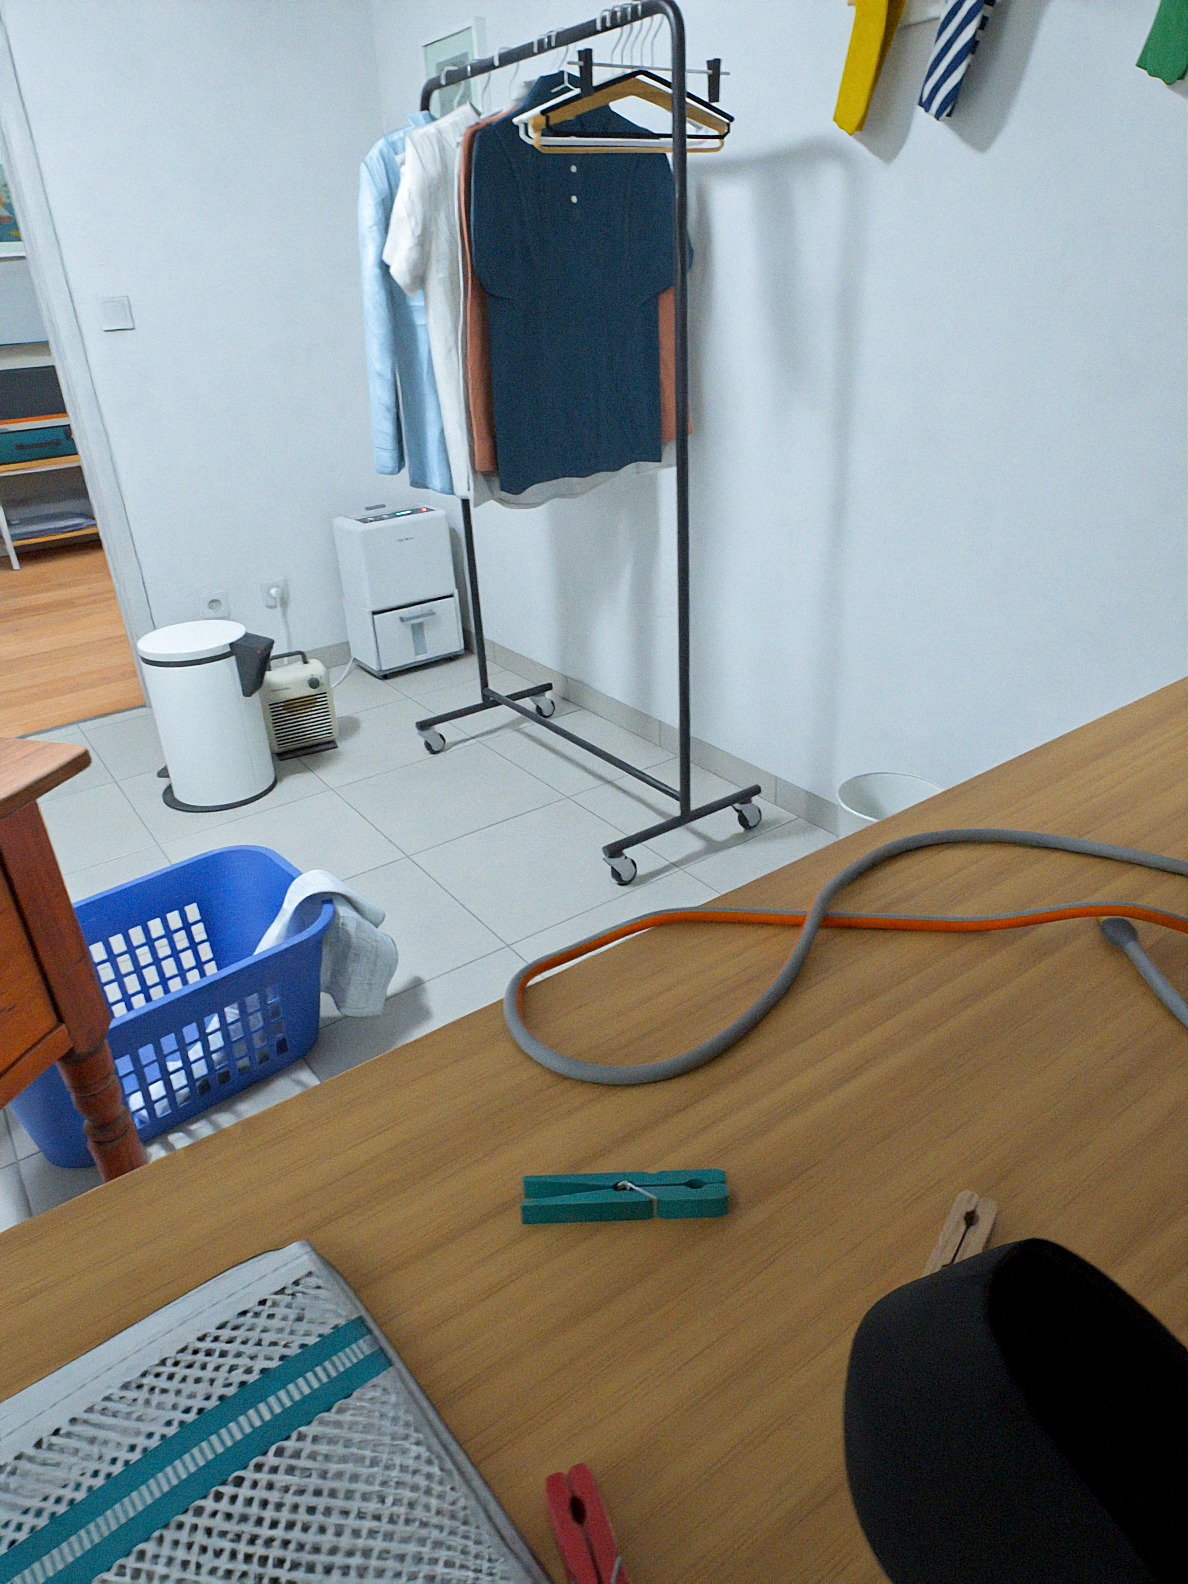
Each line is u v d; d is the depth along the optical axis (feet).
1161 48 4.247
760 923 1.671
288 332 10.090
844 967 1.557
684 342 5.923
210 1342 1.022
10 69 8.119
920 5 5.208
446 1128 1.304
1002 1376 0.522
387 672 11.069
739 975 1.553
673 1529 0.876
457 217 6.110
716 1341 1.028
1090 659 5.607
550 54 7.676
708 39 6.435
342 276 10.198
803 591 7.235
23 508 17.502
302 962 5.446
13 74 8.141
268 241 9.697
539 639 10.503
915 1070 1.354
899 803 6.790
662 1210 1.156
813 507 6.919
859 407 6.357
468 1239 1.152
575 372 6.816
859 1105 1.304
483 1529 0.856
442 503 11.348
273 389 10.198
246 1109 5.455
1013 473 5.645
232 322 9.764
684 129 5.441
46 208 8.577
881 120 5.640
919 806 1.994
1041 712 5.960
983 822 1.926
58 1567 0.840
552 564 9.858
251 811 8.539
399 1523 0.860
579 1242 1.141
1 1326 1.081
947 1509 0.541
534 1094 1.350
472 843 7.879
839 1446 0.931
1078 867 1.772
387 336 7.166
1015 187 5.153
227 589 10.631
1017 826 1.907
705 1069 1.376
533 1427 0.960
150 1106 5.178
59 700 11.104
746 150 6.460
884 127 5.638
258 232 9.619
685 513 6.377
